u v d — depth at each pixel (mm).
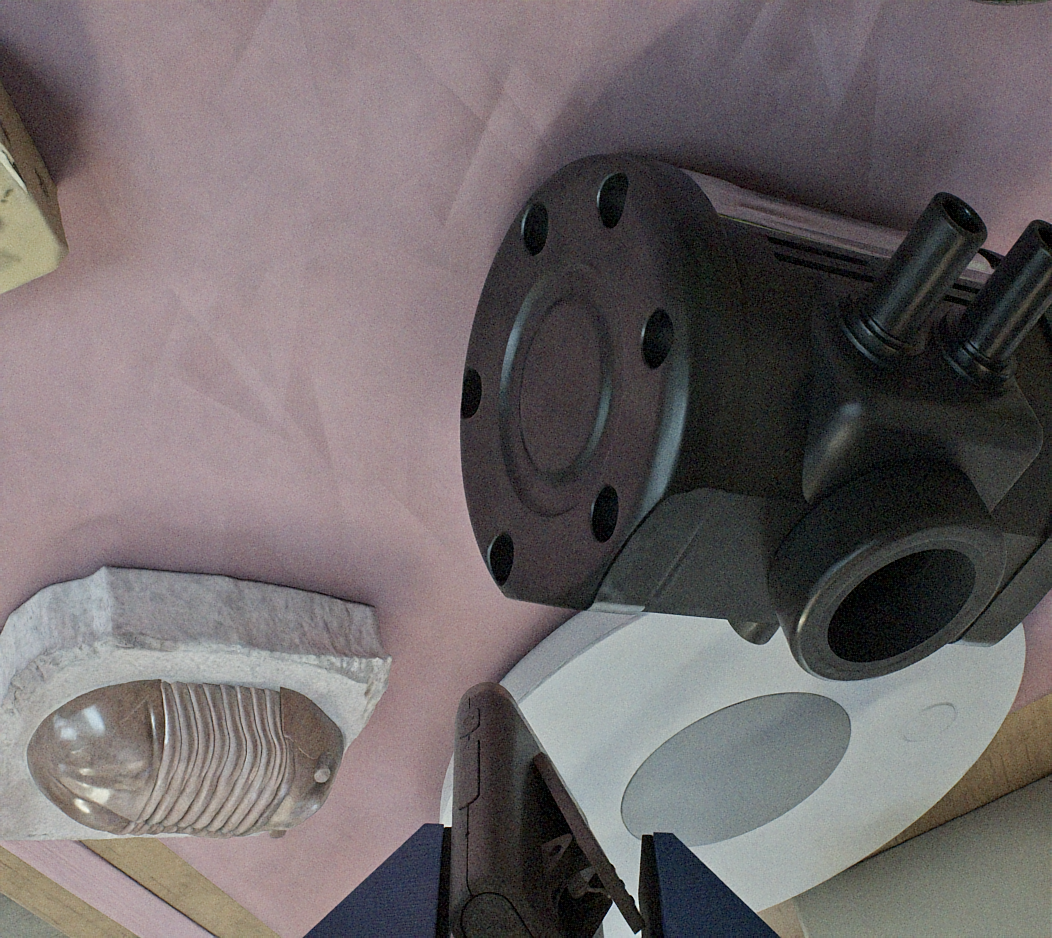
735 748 496
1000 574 314
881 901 612
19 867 458
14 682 374
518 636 453
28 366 335
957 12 344
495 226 347
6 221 285
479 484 339
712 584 312
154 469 366
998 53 355
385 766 478
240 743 394
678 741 483
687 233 294
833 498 302
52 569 379
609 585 301
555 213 324
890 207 378
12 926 2235
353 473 387
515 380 335
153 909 494
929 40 347
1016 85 363
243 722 393
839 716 500
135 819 391
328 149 320
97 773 380
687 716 475
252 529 390
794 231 315
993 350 311
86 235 317
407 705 460
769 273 302
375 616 421
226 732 392
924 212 292
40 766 385
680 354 287
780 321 299
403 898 268
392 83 314
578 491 312
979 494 319
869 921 610
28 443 350
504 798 285
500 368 338
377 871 276
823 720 499
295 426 370
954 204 294
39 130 298
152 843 470
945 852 614
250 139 313
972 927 598
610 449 301
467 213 342
